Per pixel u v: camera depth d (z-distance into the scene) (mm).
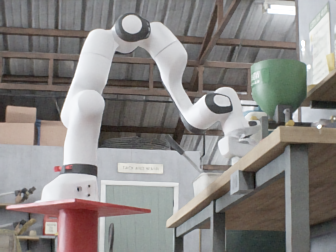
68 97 2796
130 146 10252
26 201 9759
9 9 9165
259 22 9513
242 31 9674
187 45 9932
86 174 2670
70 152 2690
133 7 9191
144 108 11438
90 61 2765
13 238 5580
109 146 10330
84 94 2661
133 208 2648
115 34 2815
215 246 2751
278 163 1984
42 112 11425
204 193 2790
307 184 1840
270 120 3120
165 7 9253
